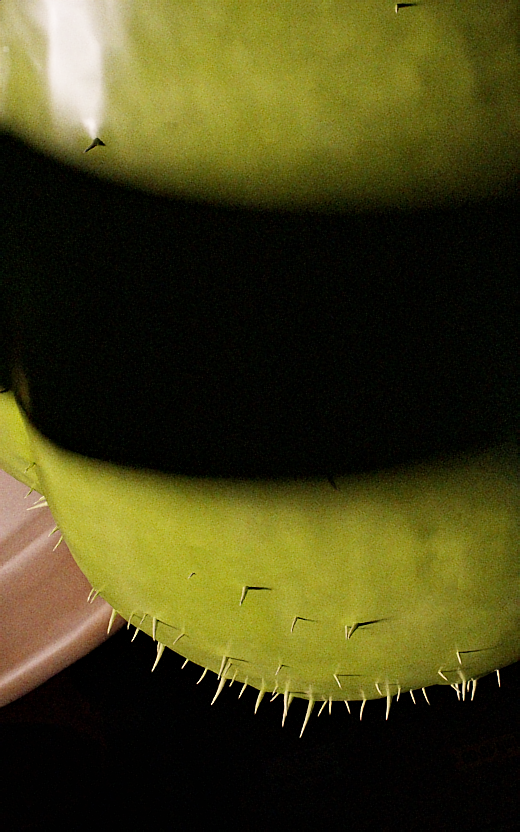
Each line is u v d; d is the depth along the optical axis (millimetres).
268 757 2482
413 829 2425
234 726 2506
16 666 514
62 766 2258
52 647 508
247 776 2470
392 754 2477
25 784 2280
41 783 2270
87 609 501
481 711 2503
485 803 2439
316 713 2511
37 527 515
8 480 515
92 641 505
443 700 2513
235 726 2506
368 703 2515
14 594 520
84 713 2102
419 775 2461
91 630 501
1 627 520
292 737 2495
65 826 2467
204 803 3001
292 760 2478
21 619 517
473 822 2426
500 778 2455
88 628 502
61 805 2243
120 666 2570
